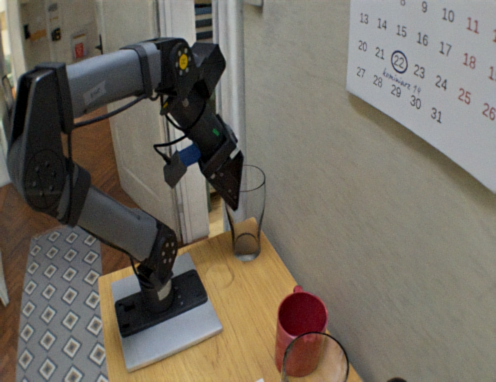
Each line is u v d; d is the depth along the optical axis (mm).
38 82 253
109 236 408
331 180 491
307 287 634
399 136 339
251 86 702
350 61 380
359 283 465
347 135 432
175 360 501
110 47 1994
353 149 426
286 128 594
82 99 323
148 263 486
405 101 309
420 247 333
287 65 543
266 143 689
